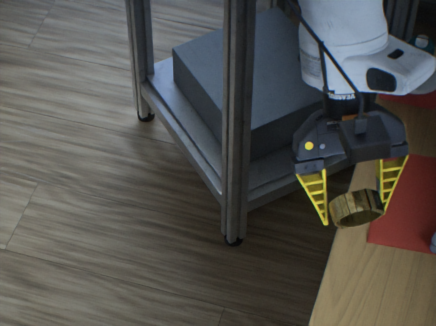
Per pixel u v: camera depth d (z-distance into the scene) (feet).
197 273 7.353
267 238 7.484
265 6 8.801
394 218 4.524
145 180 7.837
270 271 7.328
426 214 4.526
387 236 4.473
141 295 7.279
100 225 7.630
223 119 6.486
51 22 8.834
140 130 8.112
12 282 7.398
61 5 8.943
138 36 7.399
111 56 8.571
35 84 8.445
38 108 8.298
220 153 7.303
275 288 7.249
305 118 7.157
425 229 4.483
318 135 3.609
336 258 4.431
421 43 4.664
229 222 7.203
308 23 3.416
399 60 3.375
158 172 7.872
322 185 3.744
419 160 4.692
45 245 7.559
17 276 7.424
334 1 3.302
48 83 8.443
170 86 7.680
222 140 6.658
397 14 6.353
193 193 7.744
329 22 3.356
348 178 7.743
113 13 8.853
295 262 7.358
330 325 4.253
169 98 7.615
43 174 7.923
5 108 8.318
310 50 3.441
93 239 7.564
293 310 7.143
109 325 7.159
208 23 8.724
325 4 3.320
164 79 7.722
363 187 4.631
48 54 8.625
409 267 4.386
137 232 7.577
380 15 3.393
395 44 3.457
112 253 7.487
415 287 4.330
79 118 8.215
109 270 7.408
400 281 4.350
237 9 5.631
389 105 4.888
